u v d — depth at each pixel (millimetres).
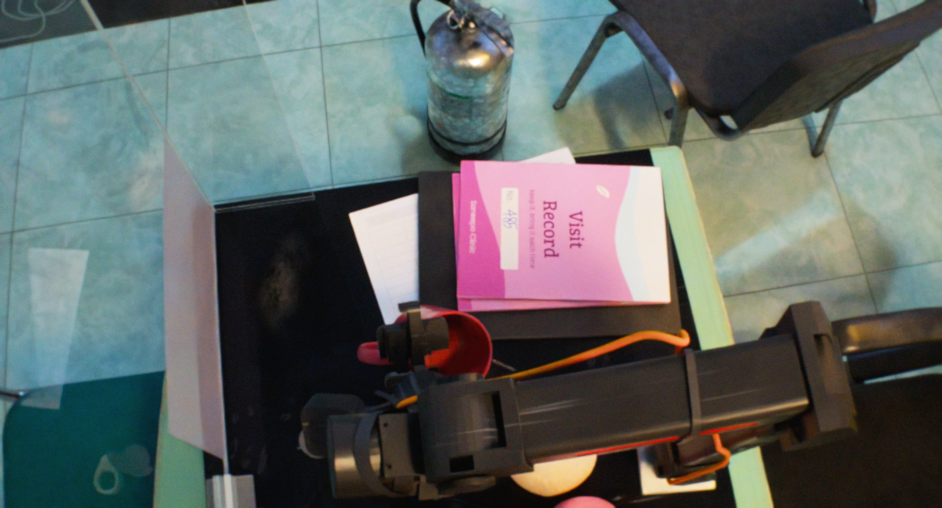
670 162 1065
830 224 1842
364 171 1890
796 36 1482
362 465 554
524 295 965
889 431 1223
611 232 996
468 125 1716
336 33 2040
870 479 1196
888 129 1944
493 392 523
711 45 1455
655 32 1454
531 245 989
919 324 1082
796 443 521
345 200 1034
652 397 503
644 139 1924
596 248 988
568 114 1949
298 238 1015
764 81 1189
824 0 1503
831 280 1788
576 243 990
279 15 2063
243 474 904
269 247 1010
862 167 1901
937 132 1943
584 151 1911
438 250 1000
